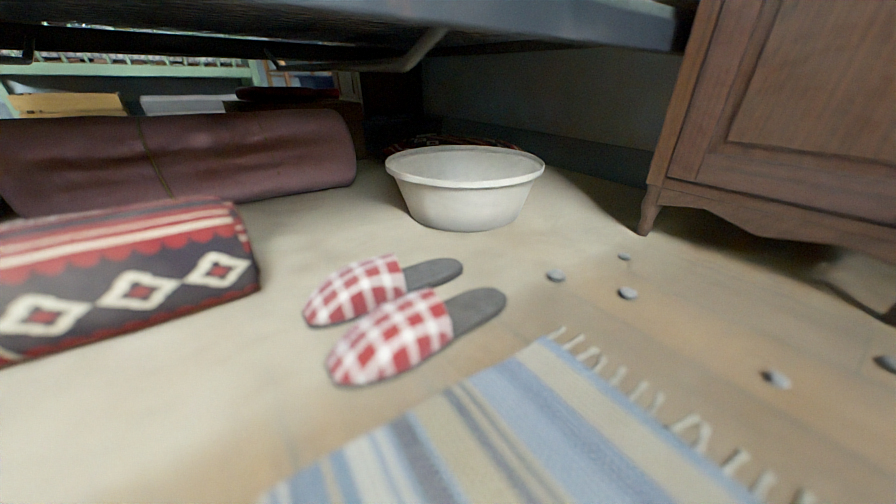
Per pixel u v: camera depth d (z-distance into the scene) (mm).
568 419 307
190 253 374
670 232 704
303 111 804
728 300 489
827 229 459
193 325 419
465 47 1243
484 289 475
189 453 279
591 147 1067
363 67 599
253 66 1967
